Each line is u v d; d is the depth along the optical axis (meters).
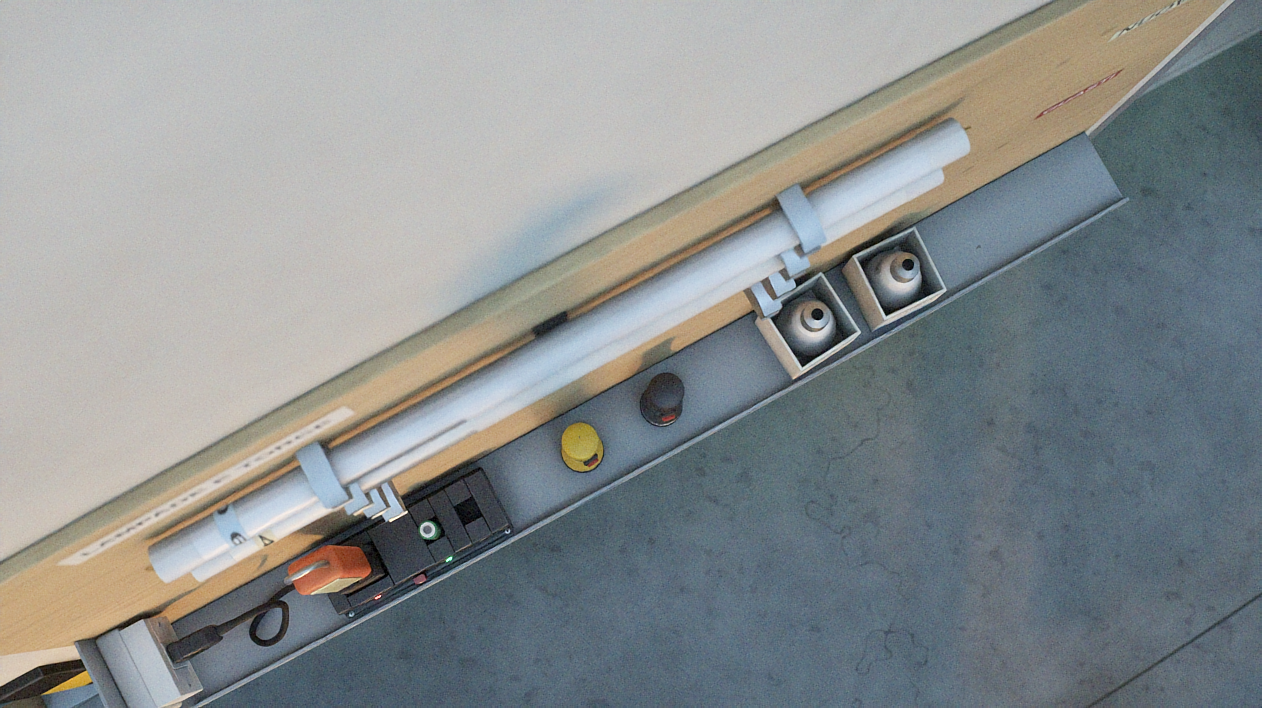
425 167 0.555
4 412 0.555
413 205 0.594
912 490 2.521
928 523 2.514
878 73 0.805
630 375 1.476
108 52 0.338
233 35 0.367
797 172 0.894
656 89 0.616
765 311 1.179
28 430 0.596
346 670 2.478
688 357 1.491
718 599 2.496
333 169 0.503
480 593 2.496
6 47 0.308
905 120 0.915
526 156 0.612
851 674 2.479
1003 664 2.481
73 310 0.492
